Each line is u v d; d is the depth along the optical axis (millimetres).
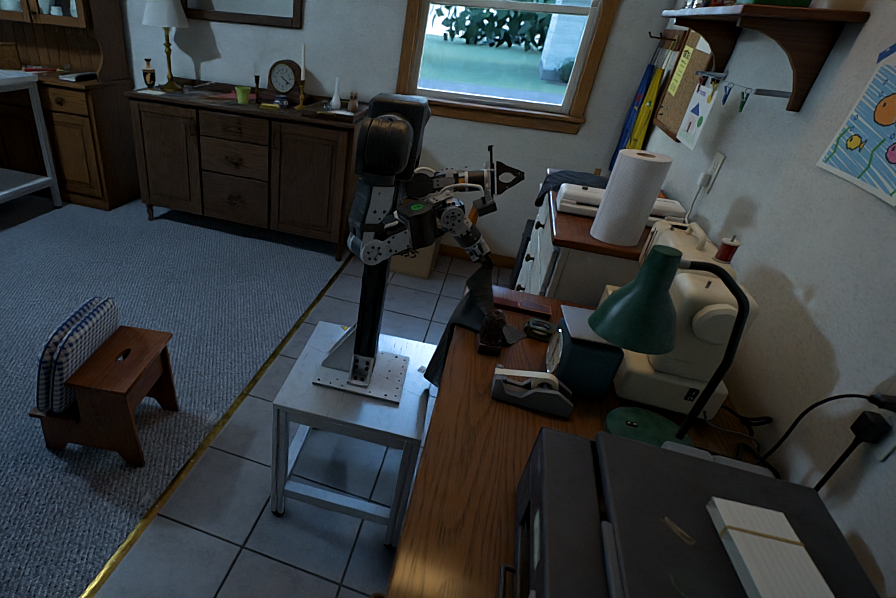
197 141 3116
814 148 1071
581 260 1402
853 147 950
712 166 1543
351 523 1599
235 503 1632
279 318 2600
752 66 1453
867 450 761
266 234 3518
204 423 1926
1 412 1901
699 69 1844
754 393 1070
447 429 944
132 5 3341
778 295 1071
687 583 533
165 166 3282
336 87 2994
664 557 558
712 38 1620
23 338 2303
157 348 1735
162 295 2715
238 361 2269
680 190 1773
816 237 995
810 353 933
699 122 1544
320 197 3019
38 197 3816
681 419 1015
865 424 741
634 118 2510
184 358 2260
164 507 1601
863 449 769
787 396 966
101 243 3211
